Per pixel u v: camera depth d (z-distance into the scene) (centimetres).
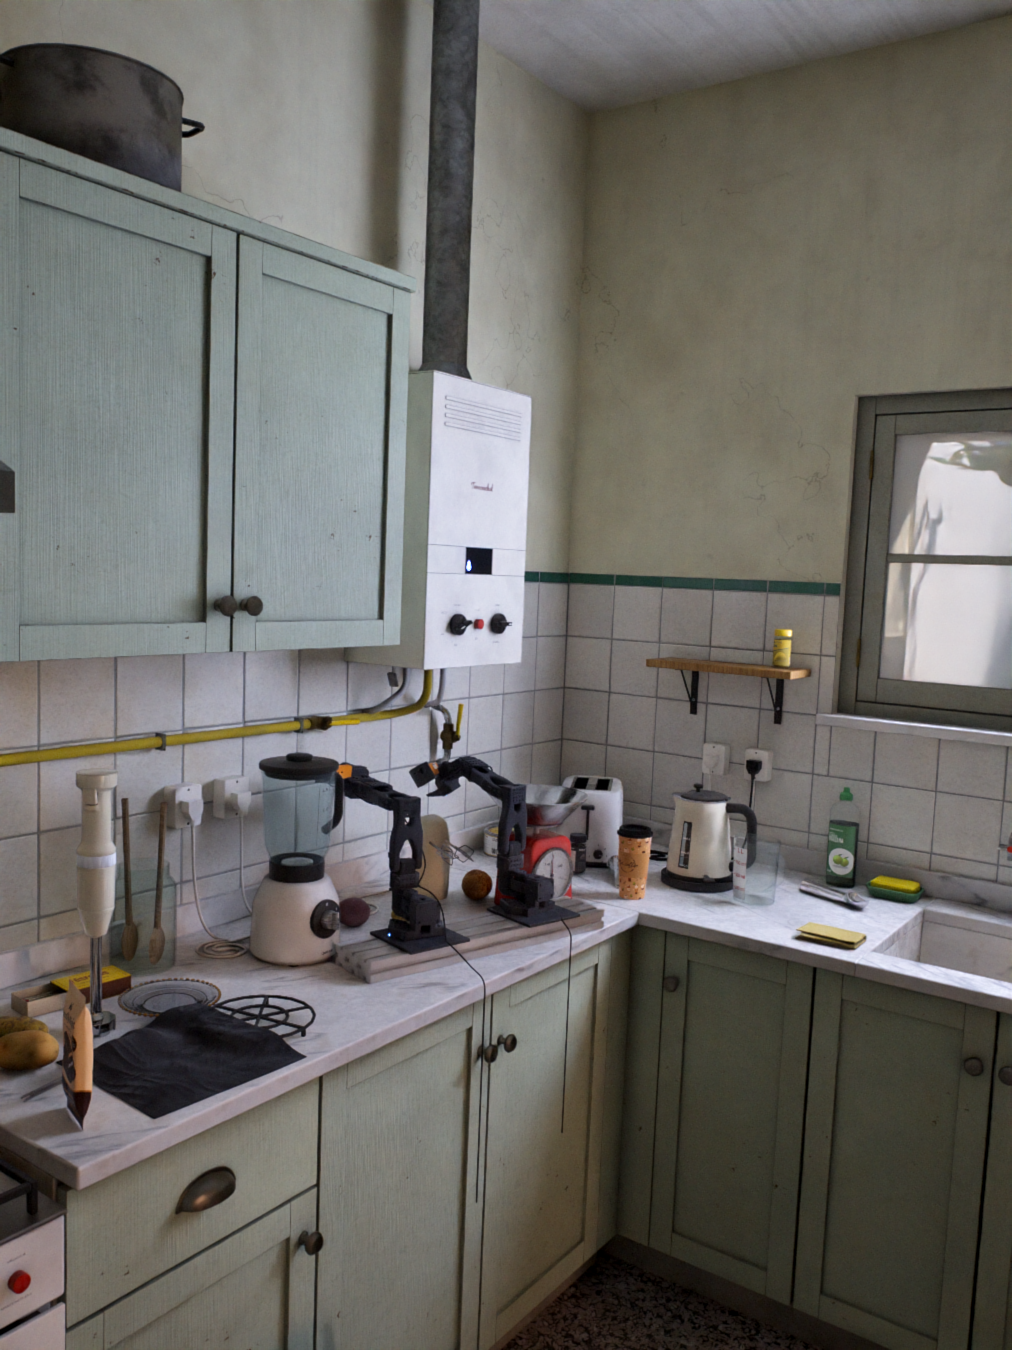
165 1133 144.2
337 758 252.2
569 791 252.5
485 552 270.2
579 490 321.6
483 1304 214.6
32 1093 149.2
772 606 288.8
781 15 254.0
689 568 302.7
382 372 210.8
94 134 159.4
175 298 171.8
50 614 159.4
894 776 272.9
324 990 193.4
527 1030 220.3
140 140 163.3
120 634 168.2
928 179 261.5
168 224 168.7
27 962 191.4
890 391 269.3
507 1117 217.2
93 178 157.4
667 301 302.2
